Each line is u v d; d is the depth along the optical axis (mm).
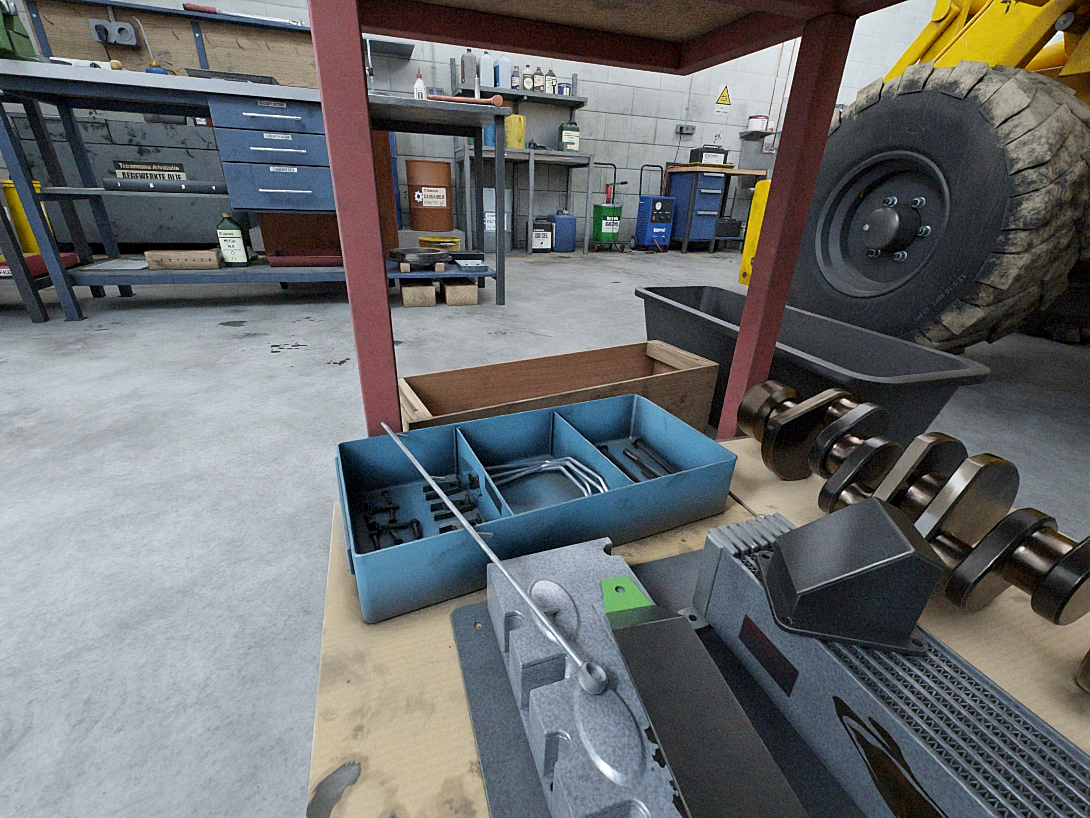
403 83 4191
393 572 474
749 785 288
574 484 732
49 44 1986
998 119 1292
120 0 3444
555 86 4401
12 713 539
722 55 876
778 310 837
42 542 789
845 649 362
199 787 481
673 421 761
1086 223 1298
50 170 2113
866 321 1709
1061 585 447
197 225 3652
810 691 375
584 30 903
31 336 1764
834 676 352
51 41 1984
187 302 2331
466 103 2117
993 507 560
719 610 472
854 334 1102
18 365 1498
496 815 343
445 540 487
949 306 1450
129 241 3558
